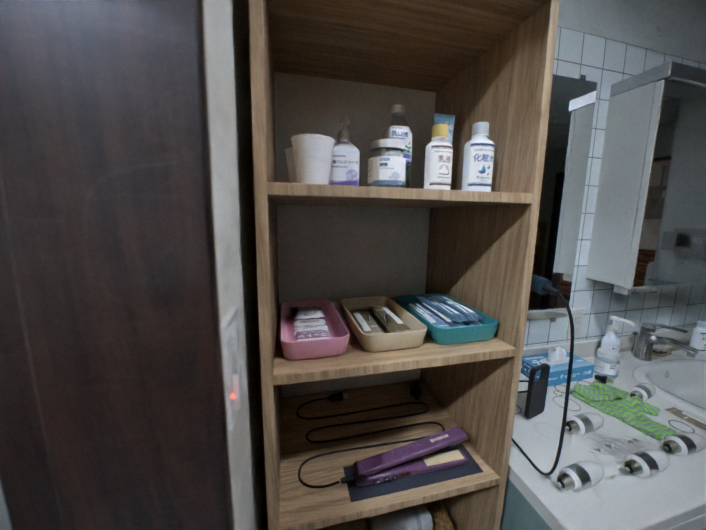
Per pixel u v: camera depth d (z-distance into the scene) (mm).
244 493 404
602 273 1013
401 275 885
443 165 524
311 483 576
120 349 223
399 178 502
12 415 240
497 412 601
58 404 219
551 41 468
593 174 1009
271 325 439
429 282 886
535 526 556
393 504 538
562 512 521
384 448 669
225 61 335
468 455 648
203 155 217
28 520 255
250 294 527
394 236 860
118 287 217
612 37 957
